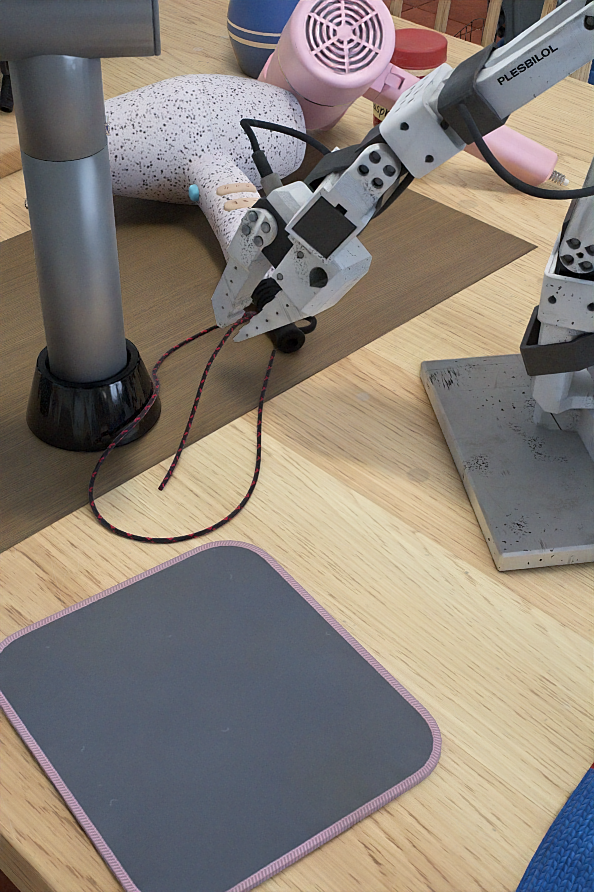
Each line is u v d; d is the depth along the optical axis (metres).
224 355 0.800
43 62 0.593
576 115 1.098
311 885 0.506
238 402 0.761
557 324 0.656
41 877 0.510
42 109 0.609
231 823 0.525
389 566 0.652
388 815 0.533
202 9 1.295
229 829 0.523
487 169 1.014
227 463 0.716
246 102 0.907
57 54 0.592
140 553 0.657
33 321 0.829
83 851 0.517
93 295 0.678
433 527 0.676
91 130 0.624
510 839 0.524
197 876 0.505
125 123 0.887
